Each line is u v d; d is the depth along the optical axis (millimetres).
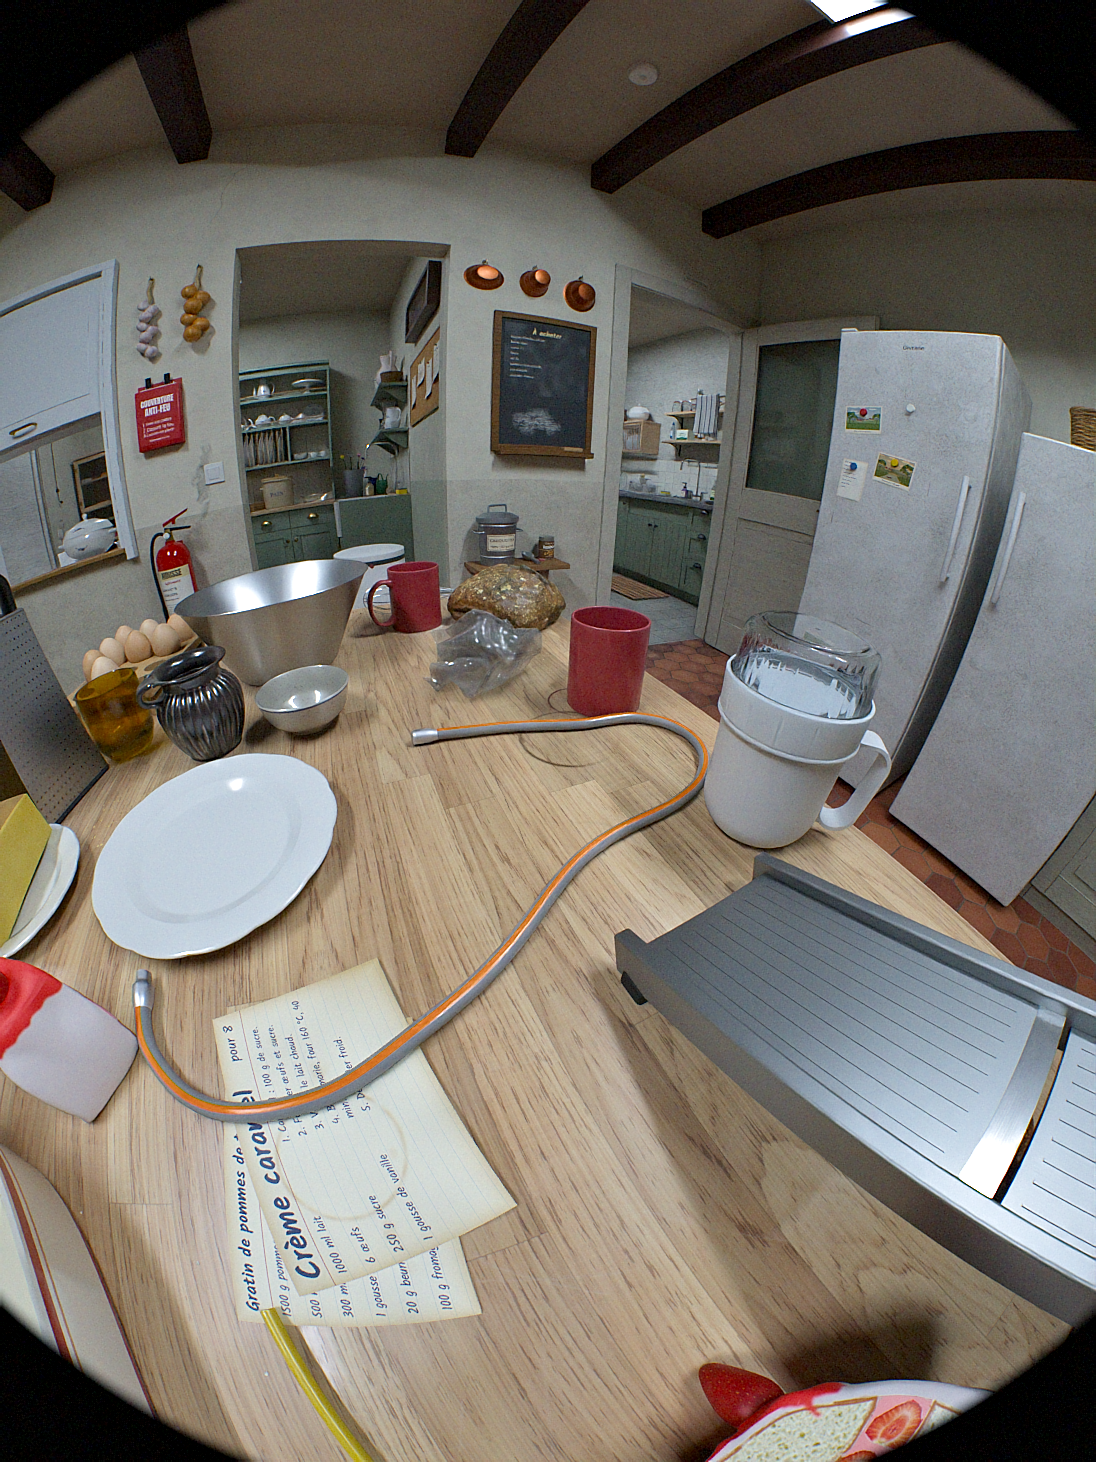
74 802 274
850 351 992
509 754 393
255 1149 114
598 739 419
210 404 1084
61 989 109
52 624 1107
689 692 2228
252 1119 121
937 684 1277
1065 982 677
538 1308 76
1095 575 578
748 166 825
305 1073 152
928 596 1086
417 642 618
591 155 923
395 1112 145
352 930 232
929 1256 60
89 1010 117
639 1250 98
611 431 1847
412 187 874
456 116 625
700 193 1112
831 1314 54
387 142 689
